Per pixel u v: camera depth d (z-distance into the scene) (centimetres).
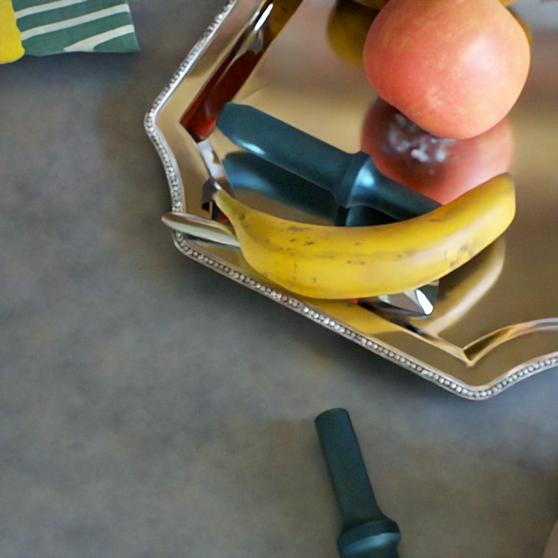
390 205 75.8
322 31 83.2
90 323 75.2
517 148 79.4
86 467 71.6
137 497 70.9
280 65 82.2
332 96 81.2
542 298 75.2
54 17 80.8
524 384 73.2
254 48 82.0
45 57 82.9
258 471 71.4
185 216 74.9
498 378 71.3
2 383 73.8
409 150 79.4
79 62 82.7
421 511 70.3
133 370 74.0
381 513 68.0
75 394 73.4
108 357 74.3
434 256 71.2
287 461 71.6
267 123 76.6
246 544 69.7
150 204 78.4
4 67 82.6
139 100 81.4
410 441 71.9
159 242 77.3
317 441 72.0
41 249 77.2
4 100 81.6
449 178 78.6
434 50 73.0
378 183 75.8
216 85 80.3
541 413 72.4
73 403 73.2
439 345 73.2
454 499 70.5
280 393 73.2
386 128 80.1
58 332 75.0
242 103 81.1
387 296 74.1
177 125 78.4
